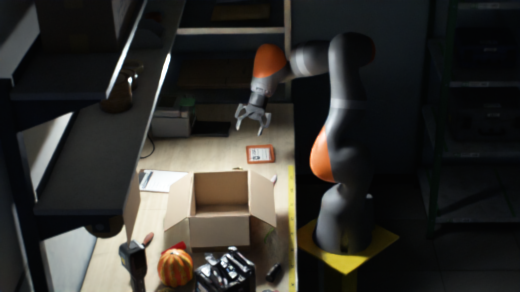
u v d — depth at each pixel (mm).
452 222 4364
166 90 4086
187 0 4097
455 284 4101
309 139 4758
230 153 3546
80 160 2334
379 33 4404
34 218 2151
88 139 2437
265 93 3263
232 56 4418
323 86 4577
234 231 2847
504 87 4339
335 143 3037
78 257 2802
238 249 2950
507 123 4165
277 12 3927
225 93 4041
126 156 2347
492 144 4196
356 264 3140
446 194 4541
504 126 4175
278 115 3832
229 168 3442
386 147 4772
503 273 4166
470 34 4105
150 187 3324
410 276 4164
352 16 4358
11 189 2100
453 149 4164
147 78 2786
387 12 4341
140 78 2787
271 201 3031
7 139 2021
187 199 2966
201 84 4078
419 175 4714
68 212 2132
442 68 3928
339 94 3020
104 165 2308
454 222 4364
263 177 3140
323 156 3048
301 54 3122
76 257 2776
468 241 4399
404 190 4836
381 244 3243
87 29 2109
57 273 2549
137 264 2621
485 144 4198
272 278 2790
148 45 2994
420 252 4328
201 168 3447
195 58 4408
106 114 2570
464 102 4199
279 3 4029
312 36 4423
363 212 3183
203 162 3488
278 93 4027
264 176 3381
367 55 3016
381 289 4083
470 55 3983
